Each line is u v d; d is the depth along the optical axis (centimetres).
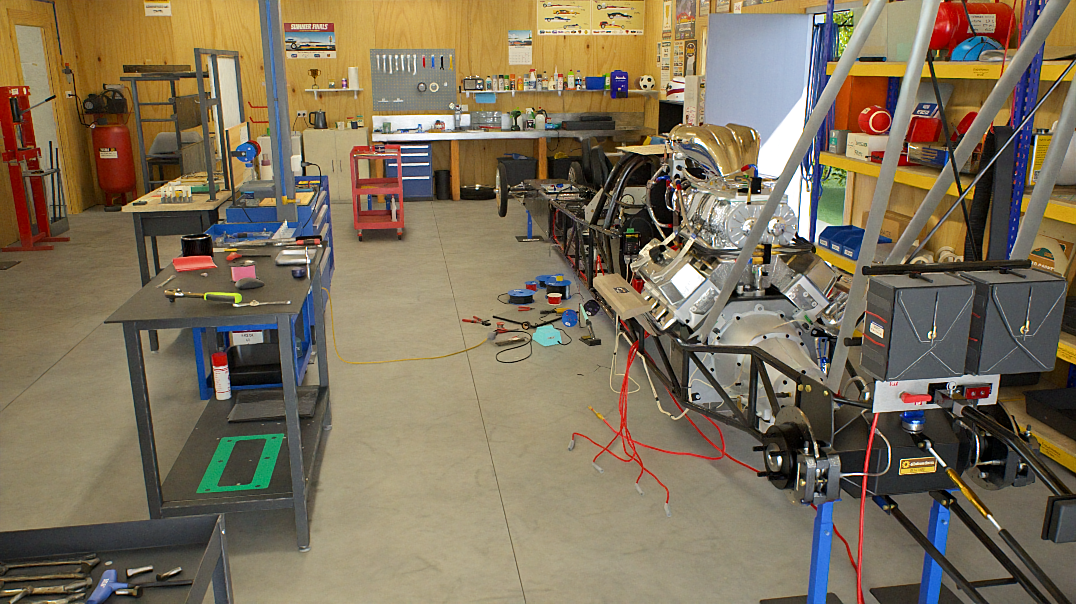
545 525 324.7
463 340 542.1
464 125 1122.2
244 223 465.8
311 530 322.2
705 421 417.6
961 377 230.8
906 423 241.6
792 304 349.8
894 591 281.9
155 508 295.2
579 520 328.0
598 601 278.7
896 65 469.7
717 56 673.5
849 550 304.9
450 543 312.9
